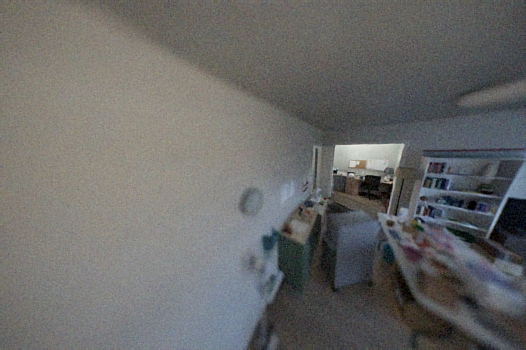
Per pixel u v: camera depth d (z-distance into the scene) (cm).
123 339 54.9
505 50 69.5
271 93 95.6
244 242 110.1
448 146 253.4
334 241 159.3
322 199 287.7
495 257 215.3
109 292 49.4
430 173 252.9
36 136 36.6
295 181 209.8
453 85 101.4
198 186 70.3
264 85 82.8
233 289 104.5
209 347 91.2
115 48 44.7
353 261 162.4
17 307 38.9
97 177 43.3
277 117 137.5
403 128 279.7
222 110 78.5
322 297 162.9
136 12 41.3
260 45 50.5
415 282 121.7
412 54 61.5
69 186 40.2
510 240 220.9
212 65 62.4
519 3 47.9
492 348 127.5
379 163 450.2
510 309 107.9
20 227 36.9
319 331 137.1
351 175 473.9
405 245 146.5
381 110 158.6
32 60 36.3
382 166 447.1
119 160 46.3
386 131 295.5
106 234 46.3
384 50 57.0
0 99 34.2
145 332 60.1
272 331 137.0
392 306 158.3
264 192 129.9
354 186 458.8
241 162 97.1
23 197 36.5
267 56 56.5
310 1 37.0
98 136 42.8
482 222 243.1
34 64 36.4
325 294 165.9
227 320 102.8
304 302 158.1
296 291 168.7
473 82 100.6
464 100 120.3
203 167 71.6
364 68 68.4
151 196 54.1
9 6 35.2
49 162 37.9
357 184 452.0
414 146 275.8
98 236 45.2
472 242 241.2
